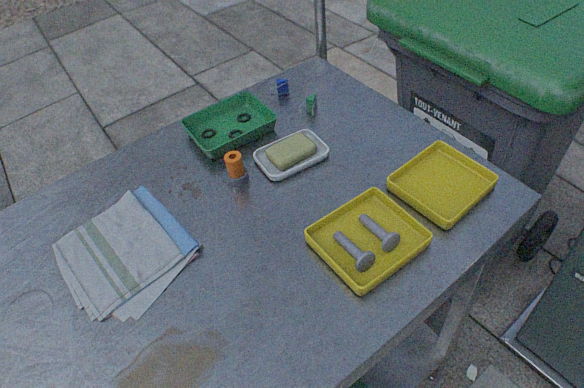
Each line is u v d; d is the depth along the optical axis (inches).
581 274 38.19
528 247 55.09
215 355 19.33
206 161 28.50
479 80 30.28
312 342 19.87
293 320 20.67
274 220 25.03
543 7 33.92
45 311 20.53
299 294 21.68
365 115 31.81
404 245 23.62
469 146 38.87
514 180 27.14
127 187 26.85
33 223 24.66
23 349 18.98
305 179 27.32
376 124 31.08
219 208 25.66
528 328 47.88
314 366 19.04
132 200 24.64
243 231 24.47
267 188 26.79
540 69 28.28
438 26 32.86
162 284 21.81
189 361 19.05
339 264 22.80
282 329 20.33
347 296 21.60
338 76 35.44
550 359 47.26
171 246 22.80
